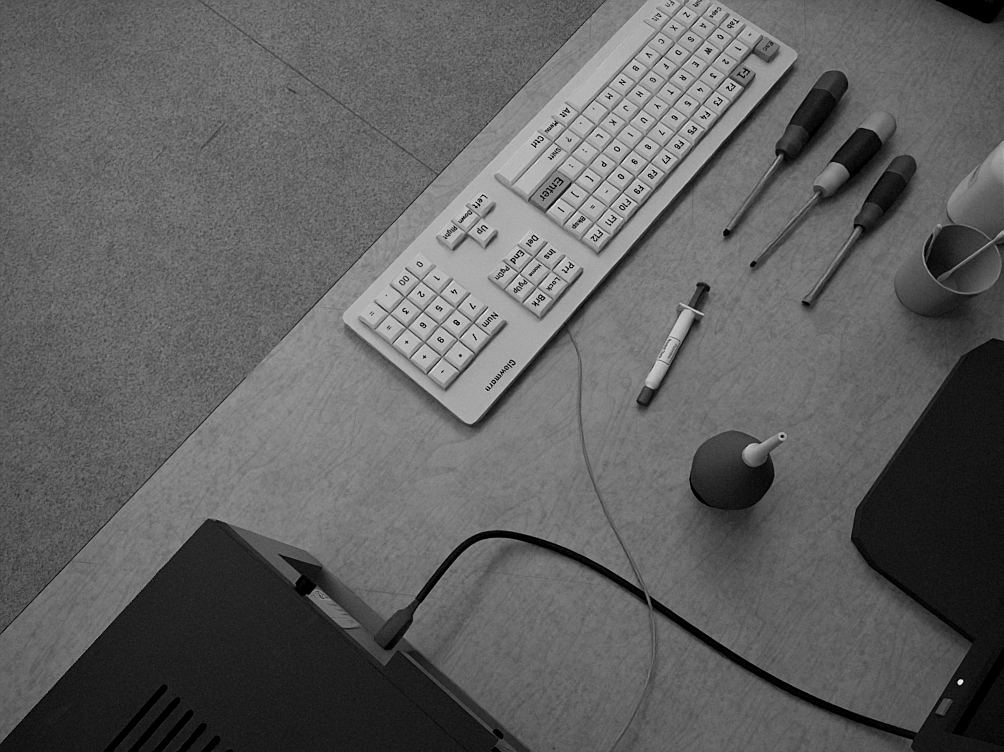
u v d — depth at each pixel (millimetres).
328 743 369
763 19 731
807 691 561
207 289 1463
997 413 605
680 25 707
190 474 611
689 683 563
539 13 1639
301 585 394
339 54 1614
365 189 1521
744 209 663
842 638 571
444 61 1606
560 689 563
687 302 649
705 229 669
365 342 641
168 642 382
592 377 631
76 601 584
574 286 641
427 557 591
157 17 1645
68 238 1496
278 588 389
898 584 574
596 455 612
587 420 621
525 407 624
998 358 618
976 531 579
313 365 636
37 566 1318
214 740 531
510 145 681
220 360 1422
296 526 598
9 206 1517
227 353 1425
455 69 1600
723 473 528
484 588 584
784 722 555
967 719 431
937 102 703
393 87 1589
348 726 371
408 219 674
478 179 671
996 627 459
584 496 603
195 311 1450
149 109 1579
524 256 642
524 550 592
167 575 392
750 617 576
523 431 618
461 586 584
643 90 687
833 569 585
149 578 588
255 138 1557
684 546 591
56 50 1623
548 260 641
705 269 658
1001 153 604
